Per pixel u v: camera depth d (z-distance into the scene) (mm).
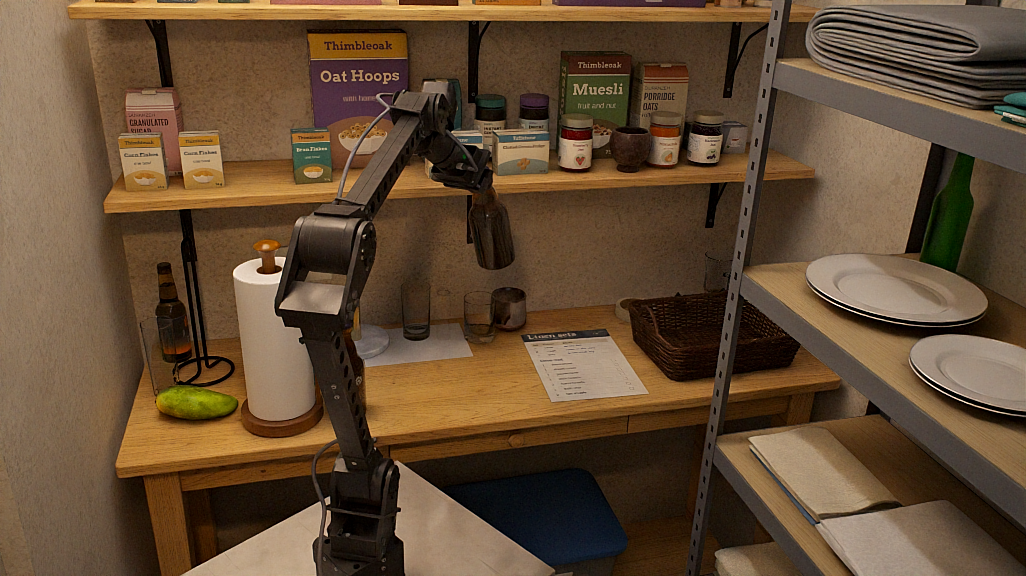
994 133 880
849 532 1276
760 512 1412
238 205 1491
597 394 1670
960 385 1047
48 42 1287
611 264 2038
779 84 1261
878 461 1524
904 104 1006
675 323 1935
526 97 1726
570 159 1680
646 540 2263
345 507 1188
